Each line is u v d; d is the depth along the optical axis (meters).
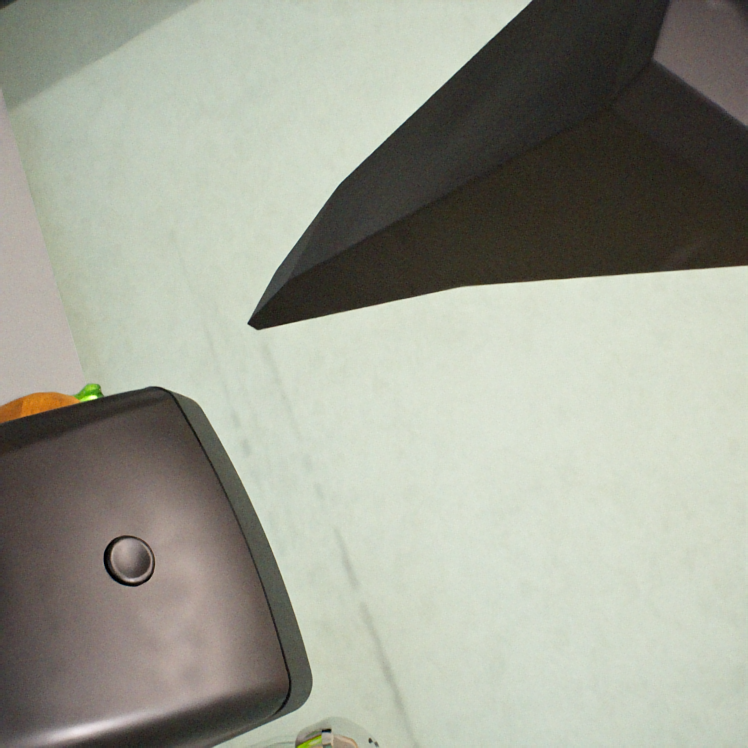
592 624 0.543
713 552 0.532
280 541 0.601
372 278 0.157
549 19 0.149
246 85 0.661
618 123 0.116
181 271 0.650
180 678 0.290
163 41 0.686
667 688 0.527
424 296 0.602
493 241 0.140
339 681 0.576
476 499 0.573
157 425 0.313
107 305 0.661
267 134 0.650
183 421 0.318
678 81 0.112
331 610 0.585
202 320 0.640
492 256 0.142
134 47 0.692
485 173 0.131
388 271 0.154
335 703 0.575
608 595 0.544
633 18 0.125
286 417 0.613
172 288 0.650
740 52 0.118
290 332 0.622
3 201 0.624
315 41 0.652
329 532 0.593
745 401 0.541
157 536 0.300
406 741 0.560
